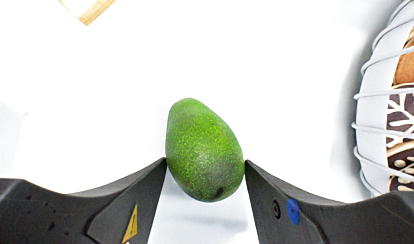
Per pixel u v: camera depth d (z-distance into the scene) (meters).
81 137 0.181
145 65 0.184
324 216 0.053
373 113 0.168
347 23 0.209
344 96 0.215
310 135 0.213
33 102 0.173
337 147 0.219
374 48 0.202
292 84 0.206
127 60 0.181
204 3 0.187
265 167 0.209
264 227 0.101
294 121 0.209
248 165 0.133
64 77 0.175
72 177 0.183
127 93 0.184
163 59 0.186
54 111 0.176
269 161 0.209
